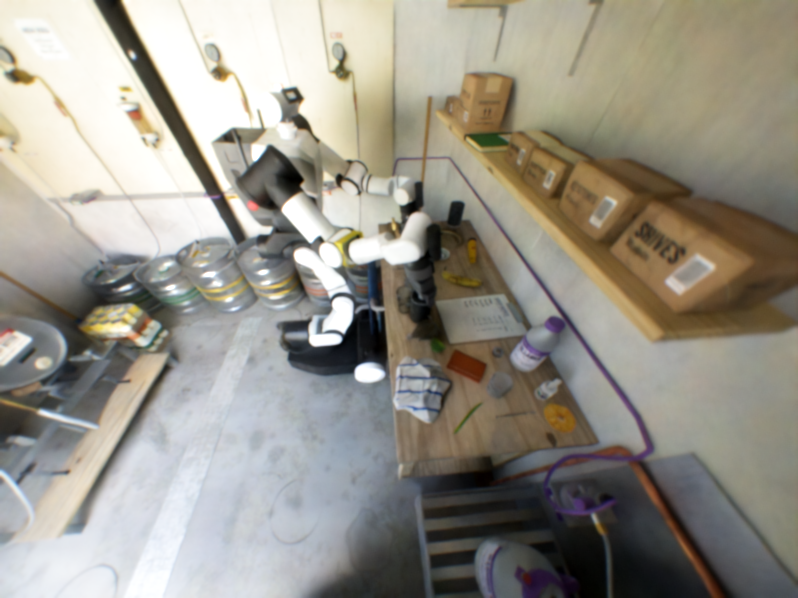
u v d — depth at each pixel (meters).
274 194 0.662
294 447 1.404
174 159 1.525
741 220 0.298
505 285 1.023
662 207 0.328
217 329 1.974
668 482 0.474
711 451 0.415
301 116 0.925
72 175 1.547
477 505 1.027
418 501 0.903
